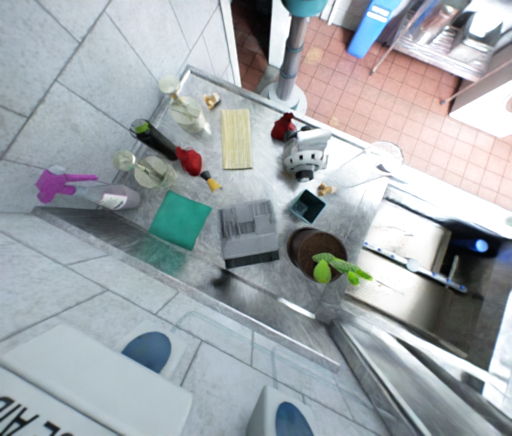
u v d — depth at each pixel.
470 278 0.549
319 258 0.329
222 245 0.435
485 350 0.456
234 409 0.175
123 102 0.405
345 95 1.513
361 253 0.606
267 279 0.462
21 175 0.300
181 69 0.521
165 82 0.380
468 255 0.581
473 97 1.327
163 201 0.483
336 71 1.542
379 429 0.233
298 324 0.373
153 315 0.239
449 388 0.340
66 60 0.289
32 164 0.306
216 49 0.629
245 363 0.235
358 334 0.435
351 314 0.480
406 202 0.571
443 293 0.590
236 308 0.320
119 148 0.447
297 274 0.464
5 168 0.279
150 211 0.485
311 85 1.525
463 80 1.500
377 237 0.613
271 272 0.465
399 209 0.622
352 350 0.346
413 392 0.297
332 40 1.581
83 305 0.206
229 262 0.428
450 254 0.632
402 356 0.431
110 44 0.334
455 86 1.525
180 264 0.385
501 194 1.405
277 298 0.450
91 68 0.324
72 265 0.258
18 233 0.269
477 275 0.537
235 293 0.375
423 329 0.576
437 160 1.440
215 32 0.585
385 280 0.595
